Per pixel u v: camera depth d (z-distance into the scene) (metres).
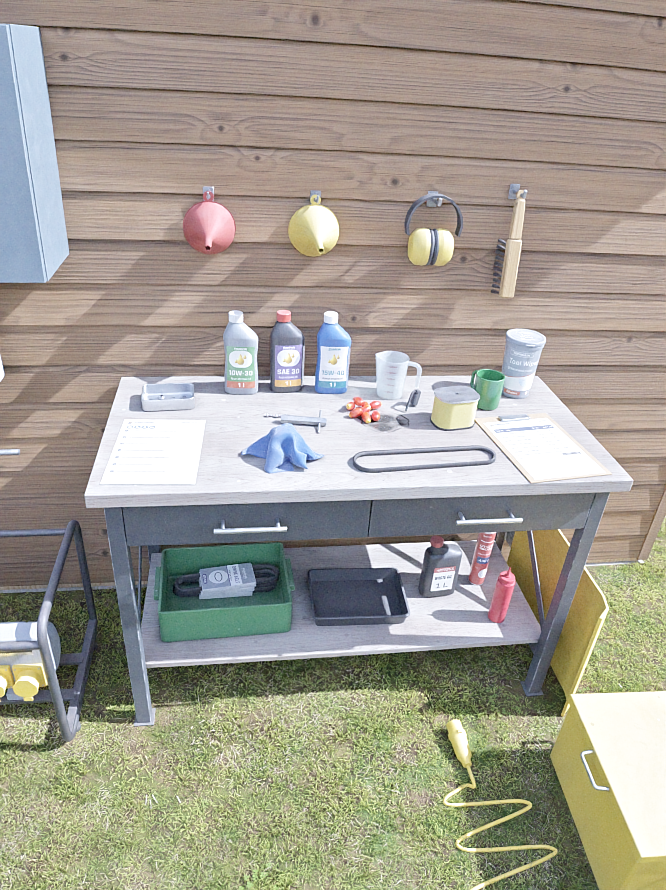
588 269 1.943
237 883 1.528
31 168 1.389
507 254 1.798
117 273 1.766
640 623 2.344
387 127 1.665
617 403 2.214
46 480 2.075
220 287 1.831
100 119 1.568
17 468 2.035
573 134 1.733
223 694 1.986
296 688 2.021
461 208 1.802
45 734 1.829
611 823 1.511
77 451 2.034
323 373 1.864
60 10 1.440
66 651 2.079
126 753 1.797
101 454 1.555
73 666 2.037
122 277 1.773
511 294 1.844
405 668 2.113
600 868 1.553
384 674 2.082
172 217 1.710
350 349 1.976
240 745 1.842
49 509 2.133
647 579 2.552
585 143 1.748
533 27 1.585
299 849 1.605
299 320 1.905
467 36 1.577
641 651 2.229
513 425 1.795
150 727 1.868
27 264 1.470
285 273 1.828
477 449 1.674
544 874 1.583
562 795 1.765
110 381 1.928
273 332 1.800
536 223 1.848
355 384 1.966
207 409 1.777
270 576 2.115
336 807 1.690
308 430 1.712
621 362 2.125
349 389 1.934
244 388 1.852
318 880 1.545
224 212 1.689
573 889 1.547
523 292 1.961
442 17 1.549
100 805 1.666
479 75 1.627
